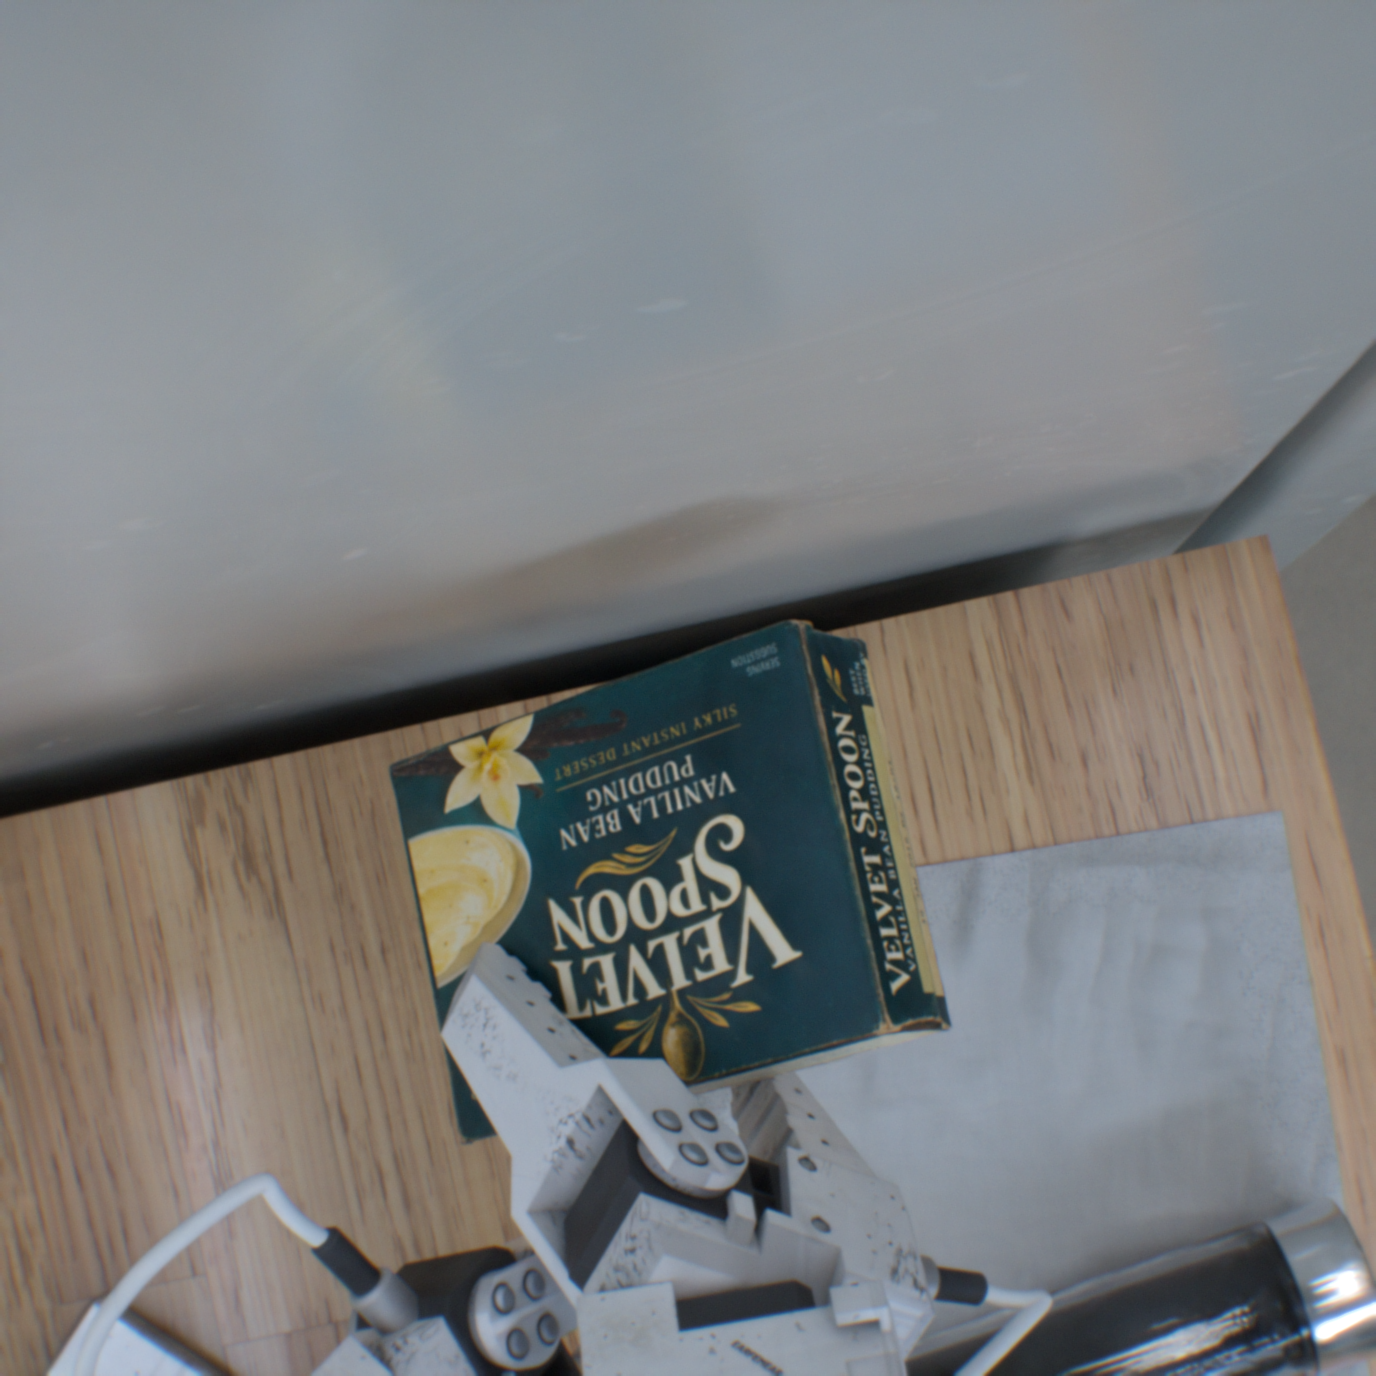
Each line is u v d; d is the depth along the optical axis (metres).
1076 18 0.336
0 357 0.373
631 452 0.525
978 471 0.627
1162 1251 0.725
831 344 0.476
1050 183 0.407
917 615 0.747
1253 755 0.742
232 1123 0.730
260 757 0.823
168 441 0.438
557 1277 0.545
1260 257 0.481
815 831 0.557
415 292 0.389
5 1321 0.724
